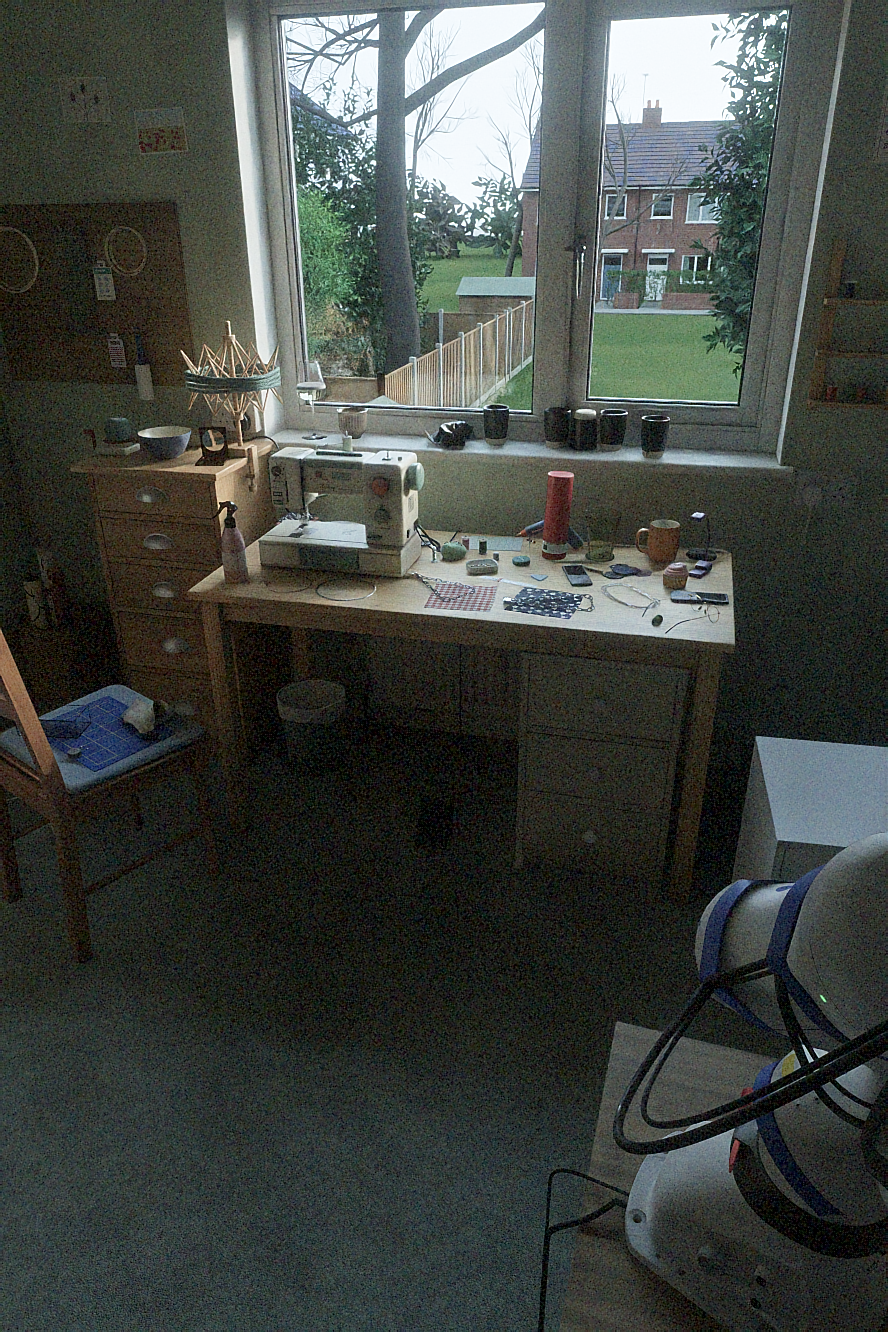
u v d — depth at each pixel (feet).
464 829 8.570
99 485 8.542
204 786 7.522
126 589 8.979
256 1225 5.253
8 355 9.527
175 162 8.305
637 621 6.805
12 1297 4.920
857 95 6.811
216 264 8.612
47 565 10.048
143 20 7.861
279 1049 6.351
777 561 8.451
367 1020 6.569
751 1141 2.544
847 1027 1.603
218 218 8.422
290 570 7.845
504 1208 5.326
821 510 8.155
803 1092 1.270
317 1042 6.401
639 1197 2.842
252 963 7.078
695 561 7.932
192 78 7.960
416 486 7.454
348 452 7.574
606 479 8.534
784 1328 2.500
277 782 9.307
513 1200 5.368
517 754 9.731
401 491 7.380
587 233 8.180
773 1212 2.419
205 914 7.576
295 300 9.079
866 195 7.064
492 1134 5.752
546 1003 6.691
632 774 7.338
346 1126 5.813
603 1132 3.076
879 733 8.914
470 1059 6.259
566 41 7.549
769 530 8.349
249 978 6.940
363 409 9.217
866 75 6.747
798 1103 2.310
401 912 7.571
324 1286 4.952
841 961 1.417
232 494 8.551
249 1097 6.011
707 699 6.745
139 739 7.173
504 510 8.923
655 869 7.680
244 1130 5.796
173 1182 5.491
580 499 8.680
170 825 8.677
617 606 7.063
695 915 7.500
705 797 8.988
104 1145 5.714
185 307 8.804
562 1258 5.070
